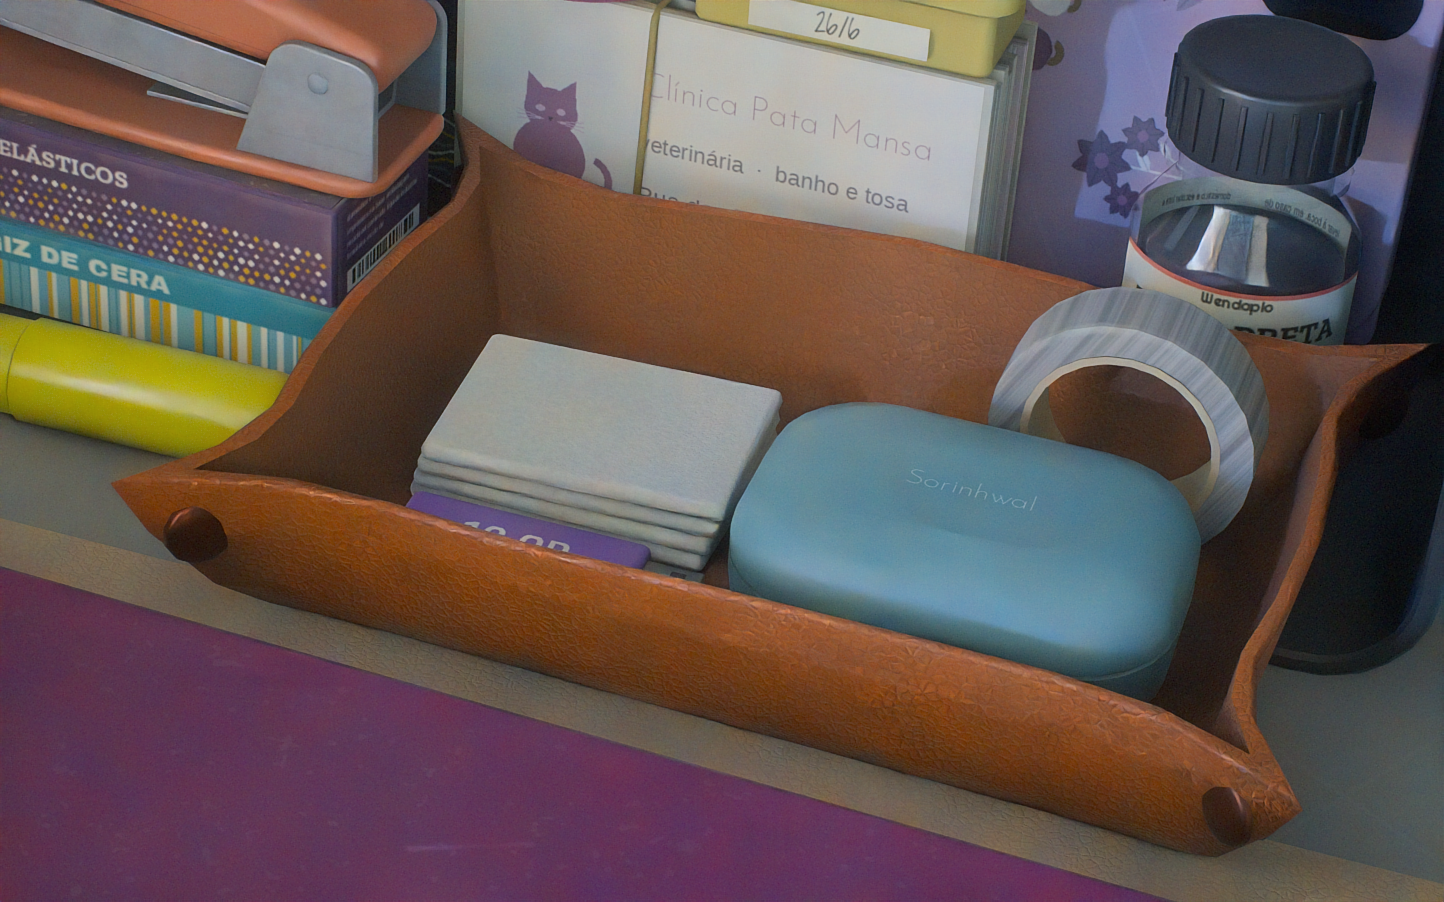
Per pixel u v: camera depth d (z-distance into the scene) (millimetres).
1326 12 503
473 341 495
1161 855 414
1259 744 393
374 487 464
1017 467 437
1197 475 466
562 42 506
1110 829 415
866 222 503
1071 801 411
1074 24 518
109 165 487
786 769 424
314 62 467
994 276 481
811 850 357
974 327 486
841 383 493
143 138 484
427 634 436
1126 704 397
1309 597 464
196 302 493
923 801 420
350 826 357
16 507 467
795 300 494
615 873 353
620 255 499
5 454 478
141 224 490
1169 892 408
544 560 415
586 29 504
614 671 425
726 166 507
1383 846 422
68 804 357
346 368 461
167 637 382
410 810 359
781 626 407
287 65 469
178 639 382
